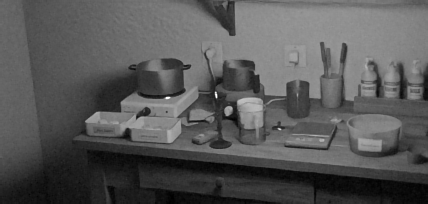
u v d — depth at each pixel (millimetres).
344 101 2832
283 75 2908
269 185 2418
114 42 3129
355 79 2811
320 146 2397
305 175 2361
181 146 2497
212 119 2694
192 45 3006
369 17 2719
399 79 2657
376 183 2301
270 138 2520
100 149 2585
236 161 2410
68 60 3239
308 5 2785
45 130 3402
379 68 2765
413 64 2716
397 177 2233
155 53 3077
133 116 2652
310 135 2461
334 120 2646
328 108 2768
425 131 2504
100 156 2638
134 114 2676
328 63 2702
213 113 2716
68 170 3427
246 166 2426
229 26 2871
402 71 2738
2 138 3169
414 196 2276
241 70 2678
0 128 3152
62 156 3414
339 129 2563
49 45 3249
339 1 2546
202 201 3223
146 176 2577
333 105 2764
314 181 2366
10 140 3222
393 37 2711
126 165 2617
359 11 2725
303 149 2416
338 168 2292
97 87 3230
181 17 2985
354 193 2343
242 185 2454
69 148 3386
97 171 2663
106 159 2639
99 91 3232
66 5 3156
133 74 3146
